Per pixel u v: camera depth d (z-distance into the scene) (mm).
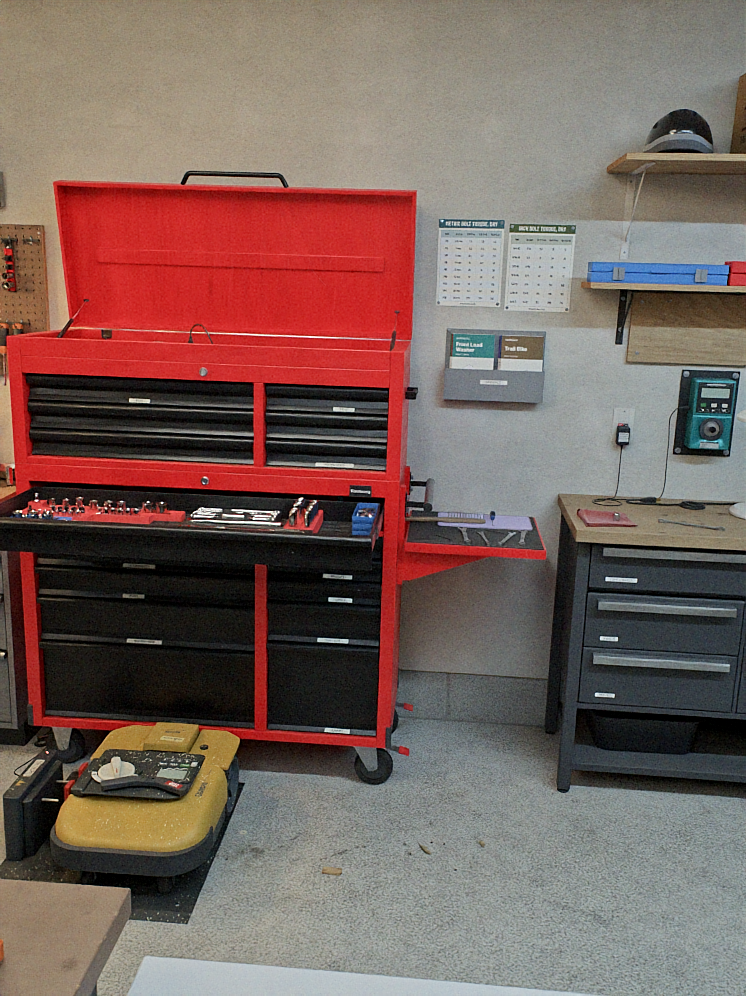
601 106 2977
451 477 3295
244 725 3000
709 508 3115
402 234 3050
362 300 3146
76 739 3104
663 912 2494
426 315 3171
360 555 2400
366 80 3015
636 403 3183
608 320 3127
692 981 2255
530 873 2634
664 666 2890
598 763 3024
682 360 3119
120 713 3032
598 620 2904
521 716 3484
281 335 3151
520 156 3030
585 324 3136
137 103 3089
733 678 2912
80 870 2430
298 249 3097
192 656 2941
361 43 2991
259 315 3197
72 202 3101
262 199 3044
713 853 2759
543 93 2982
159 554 2444
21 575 3141
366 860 2667
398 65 2997
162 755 2770
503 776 3139
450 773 3146
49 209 3192
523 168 3038
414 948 2328
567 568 3256
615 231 3060
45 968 990
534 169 3036
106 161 3140
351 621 2897
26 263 3216
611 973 2269
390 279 3111
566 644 3193
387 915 2443
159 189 3060
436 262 3128
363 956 2296
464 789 3051
